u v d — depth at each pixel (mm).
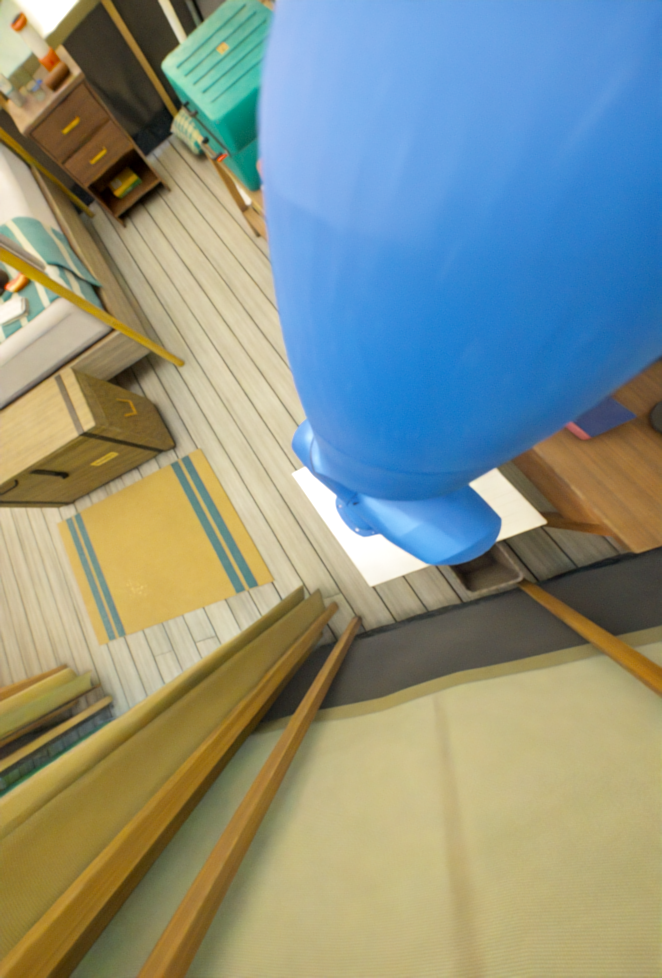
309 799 487
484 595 1115
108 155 1682
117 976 338
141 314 1876
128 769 440
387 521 263
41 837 345
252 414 1530
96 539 1743
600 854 283
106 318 1291
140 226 1987
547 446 465
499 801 364
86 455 1404
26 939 279
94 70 1658
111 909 399
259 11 895
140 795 428
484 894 289
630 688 454
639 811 305
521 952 244
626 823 299
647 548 413
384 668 830
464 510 243
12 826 343
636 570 815
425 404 65
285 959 304
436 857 339
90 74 1665
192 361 1698
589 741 398
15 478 1370
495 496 575
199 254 1788
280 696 885
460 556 246
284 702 837
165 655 1506
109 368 1572
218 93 900
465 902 290
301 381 89
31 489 1509
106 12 1515
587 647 581
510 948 249
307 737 646
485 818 352
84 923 303
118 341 1441
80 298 1185
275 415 1487
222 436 1569
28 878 323
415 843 363
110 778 418
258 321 1592
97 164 1699
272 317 1568
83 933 371
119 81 1725
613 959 225
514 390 58
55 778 454
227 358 1624
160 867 461
